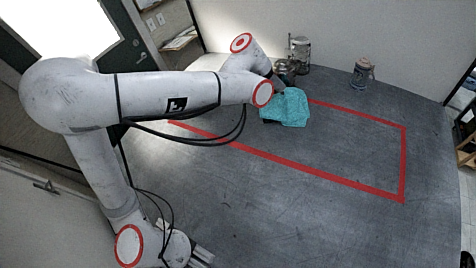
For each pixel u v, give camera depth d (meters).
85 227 0.504
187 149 0.744
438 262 0.430
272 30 0.944
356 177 0.639
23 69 0.390
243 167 0.684
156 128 0.832
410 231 0.509
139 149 0.761
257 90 0.397
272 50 1.076
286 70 0.770
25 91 0.084
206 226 0.560
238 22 0.959
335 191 0.615
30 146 0.496
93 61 0.199
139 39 1.032
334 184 0.630
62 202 0.500
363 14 0.677
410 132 0.740
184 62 1.608
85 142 0.212
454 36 0.532
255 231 0.552
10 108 0.375
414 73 0.800
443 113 0.805
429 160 0.653
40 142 0.548
